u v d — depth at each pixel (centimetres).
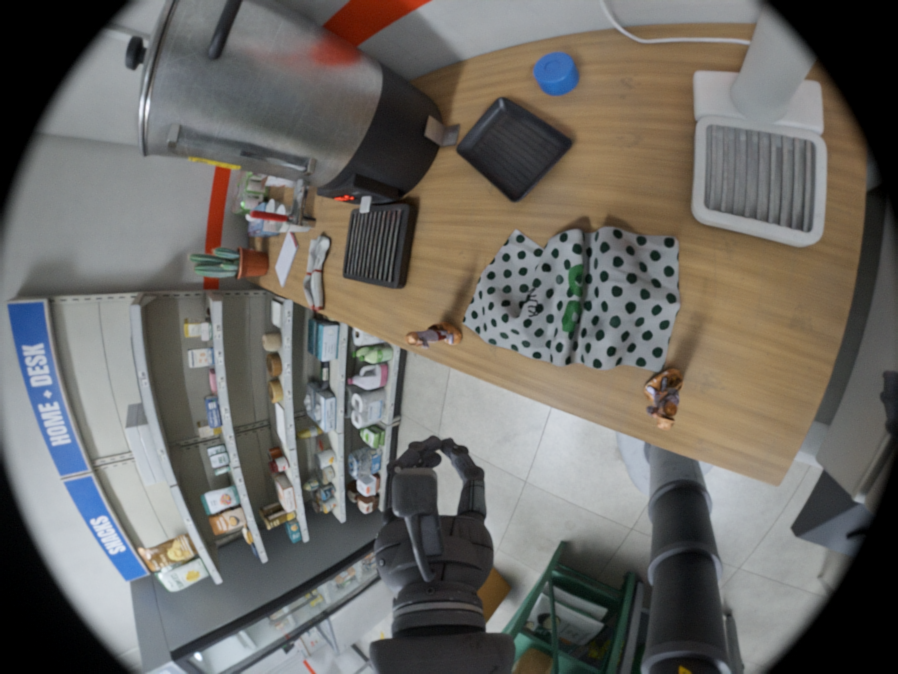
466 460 16.8
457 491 163.3
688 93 20.5
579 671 61.0
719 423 23.5
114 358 74.4
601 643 88.4
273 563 130.2
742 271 21.1
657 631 20.6
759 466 20.0
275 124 25.3
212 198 97.8
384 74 31.4
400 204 47.5
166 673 49.0
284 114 24.9
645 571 94.4
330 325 138.0
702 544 29.1
